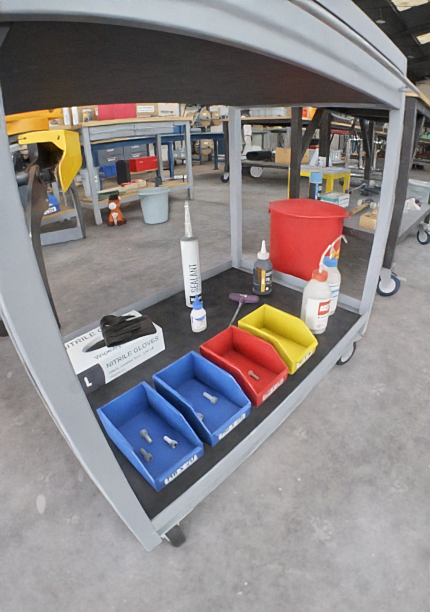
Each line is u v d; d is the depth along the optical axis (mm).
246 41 214
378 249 751
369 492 586
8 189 139
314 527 533
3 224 144
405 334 1089
